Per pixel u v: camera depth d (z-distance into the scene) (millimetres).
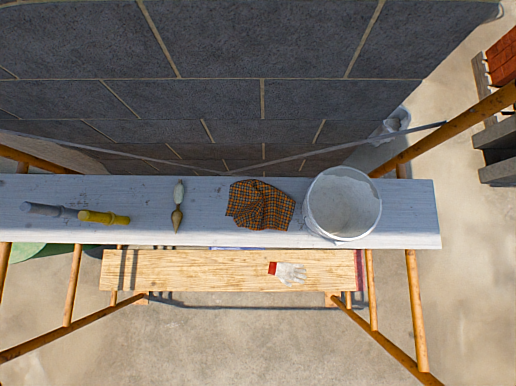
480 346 1699
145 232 796
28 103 682
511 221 1887
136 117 762
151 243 789
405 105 2106
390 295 1776
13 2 384
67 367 1682
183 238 792
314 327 1732
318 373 1669
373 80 580
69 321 1102
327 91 620
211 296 1780
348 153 1066
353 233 667
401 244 784
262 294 1782
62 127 828
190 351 1702
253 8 397
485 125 2051
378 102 667
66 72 553
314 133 872
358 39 458
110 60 515
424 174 1972
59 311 1761
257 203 772
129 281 1425
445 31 439
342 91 620
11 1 377
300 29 437
